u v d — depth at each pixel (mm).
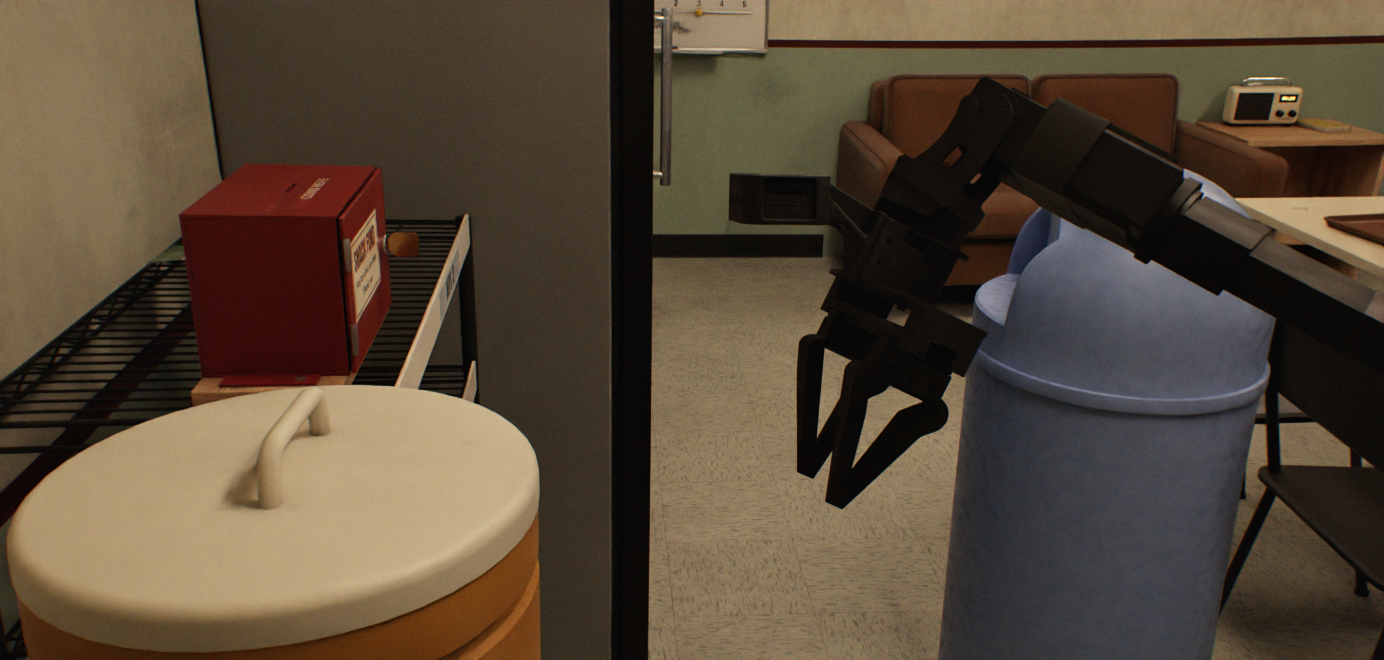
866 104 4892
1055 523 1930
